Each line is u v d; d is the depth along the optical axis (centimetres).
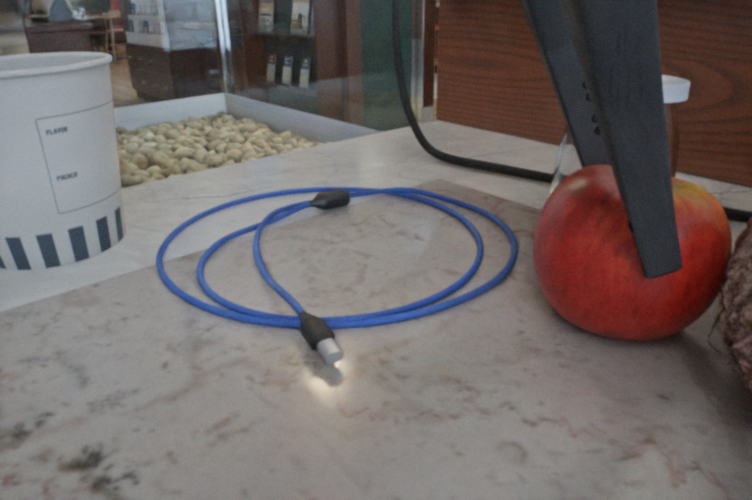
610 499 15.4
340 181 42.0
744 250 17.2
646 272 18.6
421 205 36.8
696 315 20.3
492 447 17.2
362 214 35.4
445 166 45.2
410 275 27.8
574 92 23.3
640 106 15.2
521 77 51.5
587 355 21.5
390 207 36.5
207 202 38.2
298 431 18.0
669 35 40.8
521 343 22.3
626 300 19.8
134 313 24.8
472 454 17.0
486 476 16.2
